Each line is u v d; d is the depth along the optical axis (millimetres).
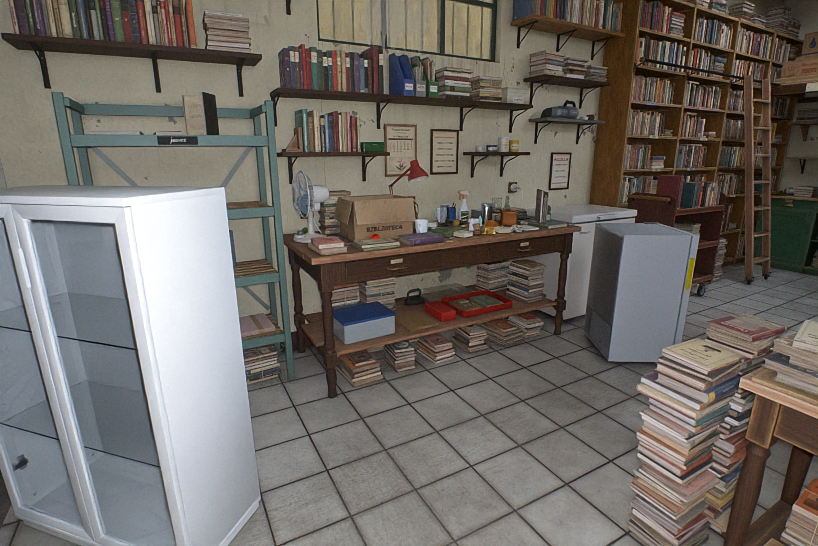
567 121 3499
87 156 2186
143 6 2035
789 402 1041
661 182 3722
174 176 2427
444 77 2907
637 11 3480
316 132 2564
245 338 2453
